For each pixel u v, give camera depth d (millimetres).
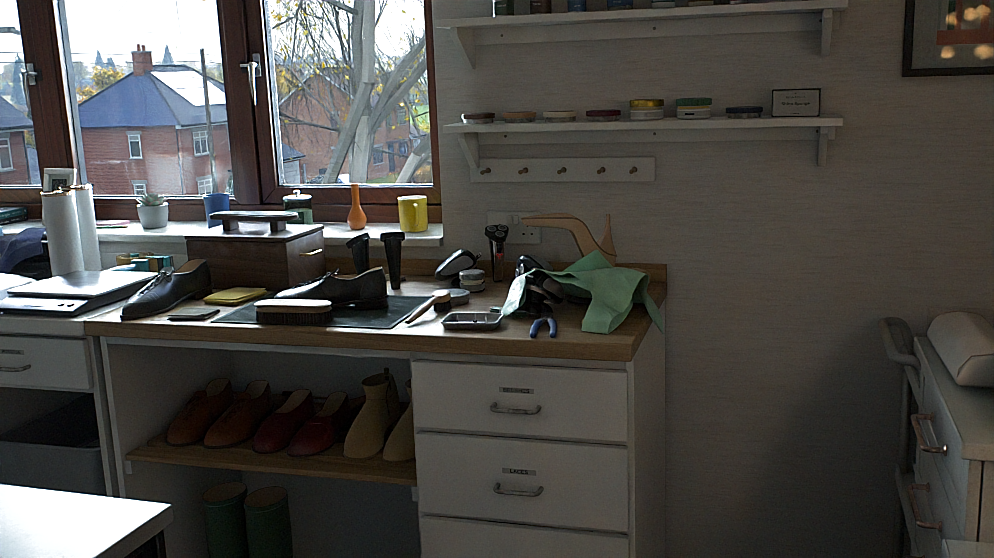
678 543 2633
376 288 2264
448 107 2550
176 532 2635
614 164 2442
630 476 2044
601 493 2049
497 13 2332
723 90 2351
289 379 2826
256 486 2938
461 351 2041
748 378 2484
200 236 2559
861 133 2286
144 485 2498
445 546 2181
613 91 2424
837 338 2402
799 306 2410
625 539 2056
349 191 2928
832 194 2333
